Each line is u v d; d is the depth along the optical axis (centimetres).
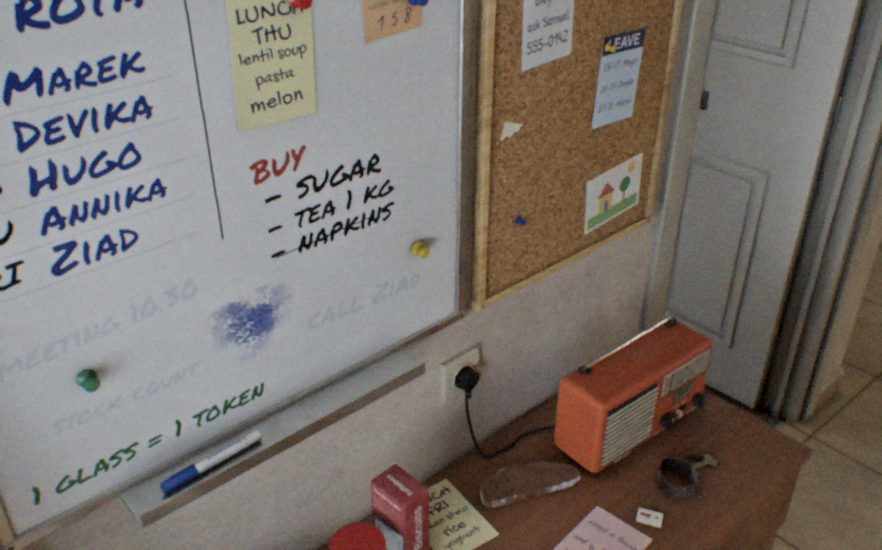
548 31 123.0
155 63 86.3
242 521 124.3
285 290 110.0
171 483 104.2
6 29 75.9
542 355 160.9
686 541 137.1
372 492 126.4
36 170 82.7
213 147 94.6
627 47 137.0
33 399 92.4
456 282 132.5
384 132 110.4
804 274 262.4
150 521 101.7
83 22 80.1
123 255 92.6
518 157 130.2
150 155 90.0
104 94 84.1
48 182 83.9
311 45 97.6
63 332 91.5
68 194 85.8
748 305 276.2
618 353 151.8
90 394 96.9
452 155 120.6
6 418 91.2
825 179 246.4
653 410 150.7
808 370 273.5
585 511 142.5
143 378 100.8
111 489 104.1
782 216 255.8
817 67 231.8
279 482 126.2
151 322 98.4
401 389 136.6
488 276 137.2
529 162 132.4
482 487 144.8
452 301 133.9
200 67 89.7
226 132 94.9
